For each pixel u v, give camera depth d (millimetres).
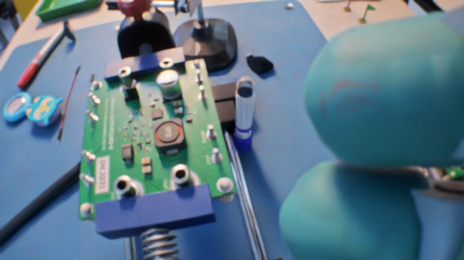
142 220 84
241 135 213
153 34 143
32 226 189
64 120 260
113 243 185
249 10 374
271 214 199
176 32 322
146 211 86
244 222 179
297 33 337
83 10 407
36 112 248
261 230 192
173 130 105
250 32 339
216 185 97
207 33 296
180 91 122
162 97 122
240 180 195
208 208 87
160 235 84
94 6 405
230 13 370
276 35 335
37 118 243
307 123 250
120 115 118
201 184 92
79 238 186
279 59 306
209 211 86
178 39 307
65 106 271
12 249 174
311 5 388
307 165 223
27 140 245
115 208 87
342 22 360
